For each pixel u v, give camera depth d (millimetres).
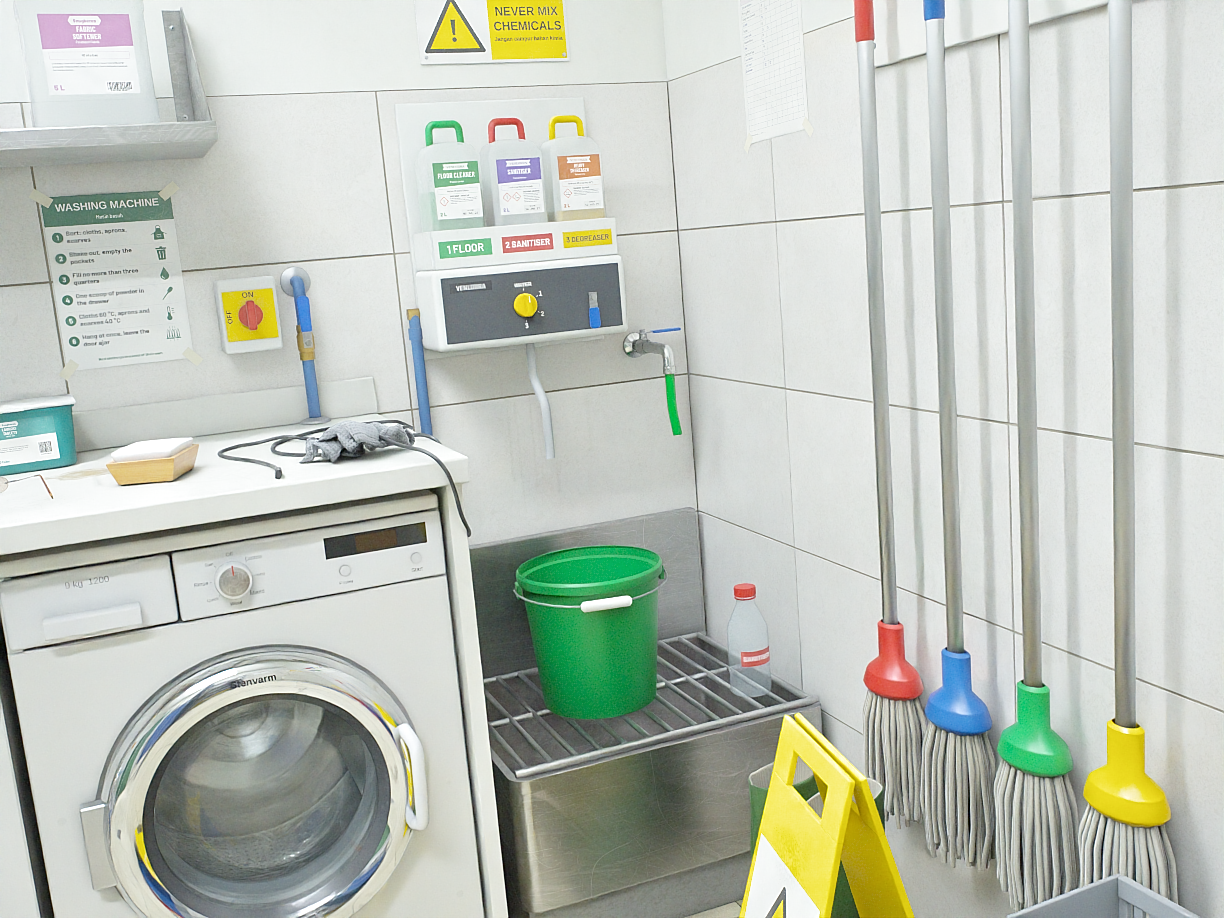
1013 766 1623
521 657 2501
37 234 2083
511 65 2360
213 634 1716
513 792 2013
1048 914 1301
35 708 1638
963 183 1697
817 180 2033
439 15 2291
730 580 2553
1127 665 1448
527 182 2268
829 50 1948
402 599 1815
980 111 1644
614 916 2125
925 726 1890
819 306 2083
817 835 1430
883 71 1827
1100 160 1463
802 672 2324
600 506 2558
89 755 1673
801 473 2220
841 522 2118
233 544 1708
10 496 1742
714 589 2631
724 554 2561
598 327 2330
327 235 2269
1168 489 1439
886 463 1854
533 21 2361
